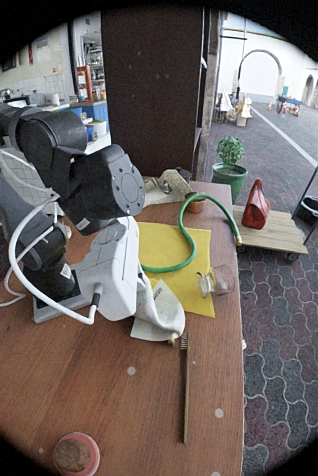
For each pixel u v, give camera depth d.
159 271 0.505
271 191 2.732
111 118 0.896
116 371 0.345
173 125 0.862
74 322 0.413
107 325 0.410
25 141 0.213
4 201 0.337
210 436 0.275
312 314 1.330
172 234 0.632
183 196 0.791
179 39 0.662
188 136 0.877
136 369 0.348
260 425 0.881
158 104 0.823
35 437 0.262
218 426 0.284
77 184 0.269
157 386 0.329
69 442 0.230
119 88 0.811
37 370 0.339
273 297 1.447
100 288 0.233
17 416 0.281
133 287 0.289
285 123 7.478
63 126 0.213
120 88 0.811
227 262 0.545
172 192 0.811
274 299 1.431
